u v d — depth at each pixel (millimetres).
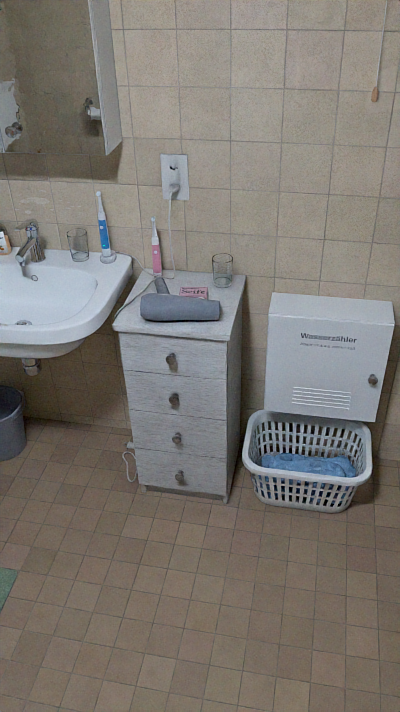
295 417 2278
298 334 1949
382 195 1766
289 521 2169
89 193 1946
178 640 1821
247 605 1909
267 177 1802
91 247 2068
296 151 1738
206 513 2208
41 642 1823
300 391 2090
